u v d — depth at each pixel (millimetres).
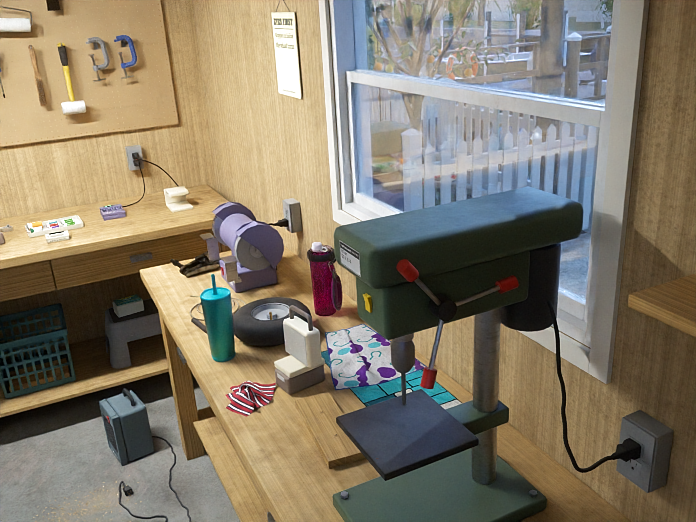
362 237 1037
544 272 1178
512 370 1517
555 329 1178
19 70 3043
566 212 1131
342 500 1315
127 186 3434
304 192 2461
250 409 1671
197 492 2663
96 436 3051
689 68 967
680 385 1100
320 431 1546
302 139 2370
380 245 1001
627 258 1145
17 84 3076
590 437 1327
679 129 1002
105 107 3251
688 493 1133
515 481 1338
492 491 1315
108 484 2738
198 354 1958
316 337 1692
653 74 1023
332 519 1310
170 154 3480
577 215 1142
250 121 2861
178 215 3097
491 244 1076
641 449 1145
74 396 3069
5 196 3196
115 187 3409
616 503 1299
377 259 991
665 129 1024
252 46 2638
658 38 1002
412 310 1072
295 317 1766
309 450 1514
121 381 3148
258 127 2782
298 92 2288
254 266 2282
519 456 1454
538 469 1412
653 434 1124
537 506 1284
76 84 3184
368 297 1083
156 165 3322
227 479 2454
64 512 2599
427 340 1849
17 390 3091
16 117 3095
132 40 3213
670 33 982
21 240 2882
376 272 998
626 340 1187
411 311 1071
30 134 3143
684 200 1020
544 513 1293
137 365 3275
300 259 2626
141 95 3308
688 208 1017
